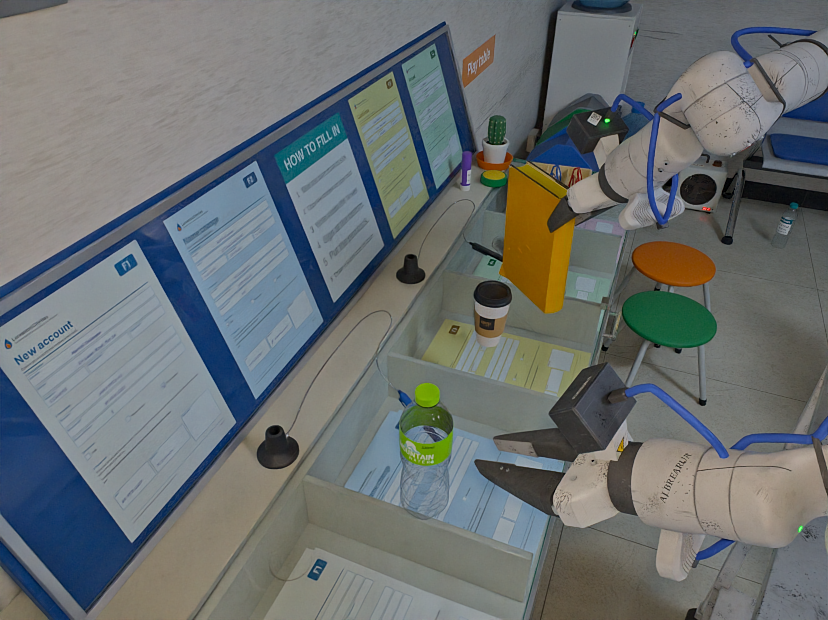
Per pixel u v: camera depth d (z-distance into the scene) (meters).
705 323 2.121
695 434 2.092
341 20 1.143
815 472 0.460
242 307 0.929
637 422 2.132
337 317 1.129
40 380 0.662
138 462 0.764
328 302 1.122
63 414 0.683
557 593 1.641
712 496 0.479
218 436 0.879
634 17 2.671
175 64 0.790
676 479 0.501
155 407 0.788
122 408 0.747
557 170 1.607
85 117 0.685
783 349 2.454
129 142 0.749
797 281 2.841
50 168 0.660
